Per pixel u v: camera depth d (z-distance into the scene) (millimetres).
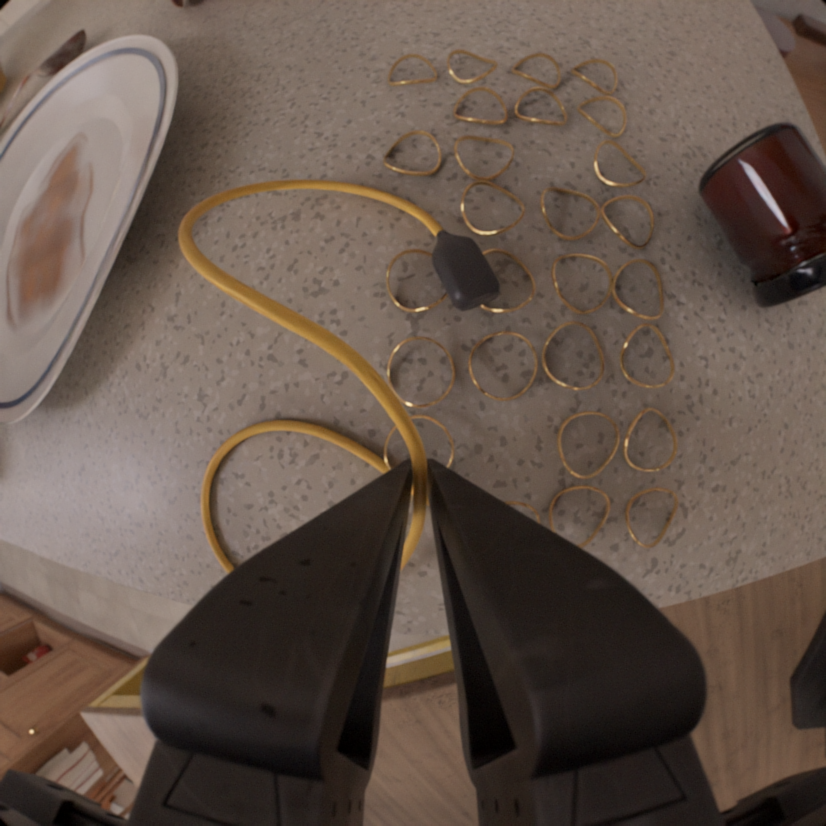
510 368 107
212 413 118
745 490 98
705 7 86
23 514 139
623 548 104
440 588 111
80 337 127
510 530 55
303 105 111
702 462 100
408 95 107
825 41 144
